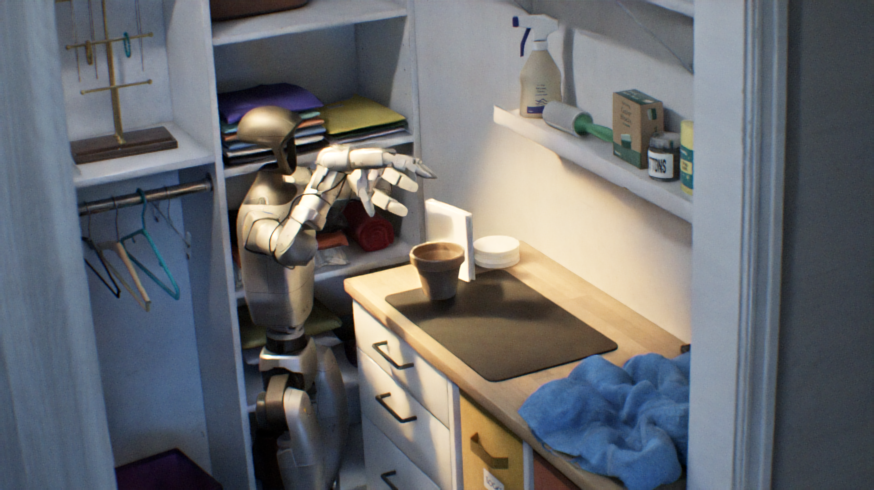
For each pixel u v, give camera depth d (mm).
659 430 2556
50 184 1731
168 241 4189
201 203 3985
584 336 3101
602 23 3118
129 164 3754
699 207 2370
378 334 3357
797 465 2487
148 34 3822
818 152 2307
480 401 2910
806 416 2462
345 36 4242
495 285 3365
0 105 1677
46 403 1806
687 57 2870
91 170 3725
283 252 3126
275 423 3452
